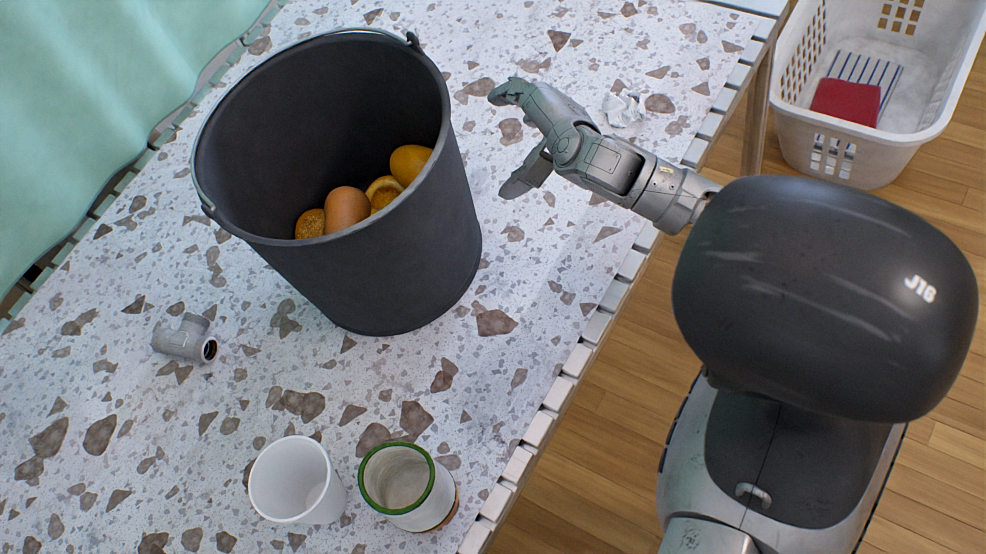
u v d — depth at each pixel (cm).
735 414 51.5
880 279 34.6
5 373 114.0
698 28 119.5
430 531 89.8
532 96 87.9
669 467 55.1
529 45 124.8
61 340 114.9
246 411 102.9
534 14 127.9
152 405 106.3
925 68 198.0
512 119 118.0
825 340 35.1
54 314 117.6
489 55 125.5
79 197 124.9
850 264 35.0
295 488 93.1
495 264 106.2
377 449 86.3
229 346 108.4
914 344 34.4
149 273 117.7
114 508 99.9
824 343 35.2
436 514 87.0
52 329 116.3
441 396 98.4
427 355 101.6
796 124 173.4
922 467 153.2
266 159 101.4
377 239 83.8
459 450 94.5
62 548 98.6
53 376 112.0
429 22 132.0
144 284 116.9
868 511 50.6
